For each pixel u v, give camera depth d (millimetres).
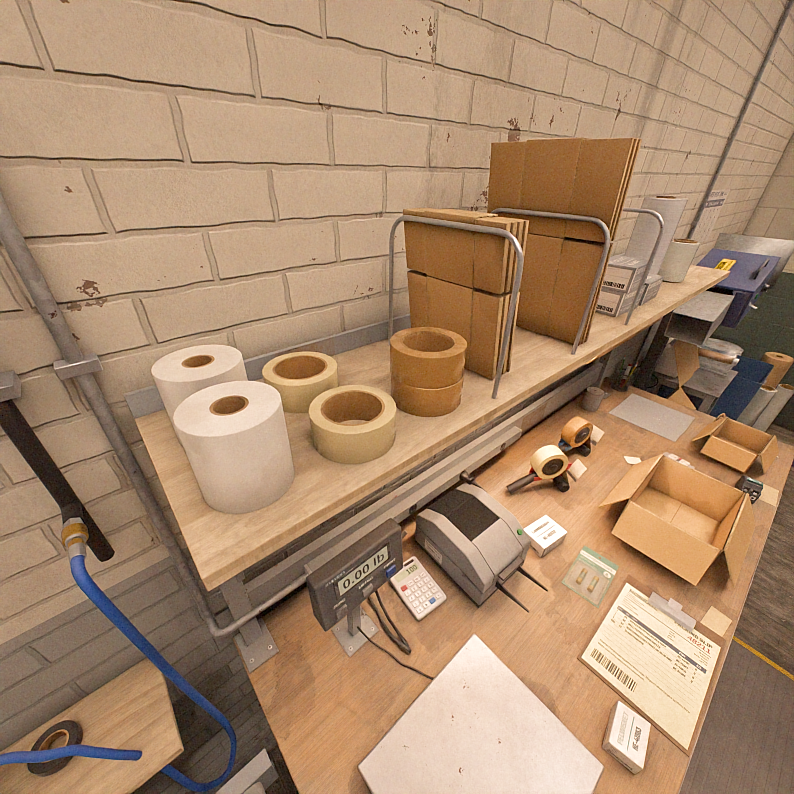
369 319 754
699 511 1218
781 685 1527
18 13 329
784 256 1647
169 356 446
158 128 422
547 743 678
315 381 512
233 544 345
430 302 643
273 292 596
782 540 2150
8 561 513
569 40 784
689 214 1823
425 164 681
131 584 657
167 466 431
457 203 775
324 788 667
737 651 1633
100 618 646
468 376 632
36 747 619
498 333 564
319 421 433
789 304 2841
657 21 960
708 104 1400
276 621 909
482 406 553
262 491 371
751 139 1963
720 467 1417
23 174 371
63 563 563
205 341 559
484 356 603
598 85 914
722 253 1724
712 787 1269
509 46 690
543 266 721
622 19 866
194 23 404
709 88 1344
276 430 359
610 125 1026
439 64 614
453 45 615
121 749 606
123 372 505
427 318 670
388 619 880
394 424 458
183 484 408
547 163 627
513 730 693
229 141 471
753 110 1778
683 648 870
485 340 585
